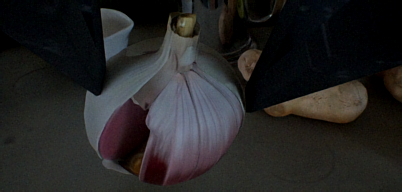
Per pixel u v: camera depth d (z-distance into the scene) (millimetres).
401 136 289
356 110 284
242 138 298
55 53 85
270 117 319
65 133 320
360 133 295
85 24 89
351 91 287
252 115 323
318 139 292
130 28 366
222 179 262
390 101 328
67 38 78
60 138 314
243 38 402
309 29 101
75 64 90
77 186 267
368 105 325
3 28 75
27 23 73
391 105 323
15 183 274
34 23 73
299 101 296
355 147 282
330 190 249
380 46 74
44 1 65
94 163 286
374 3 68
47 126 330
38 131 325
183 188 258
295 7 99
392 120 306
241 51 404
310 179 258
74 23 80
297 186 253
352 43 74
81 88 381
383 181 253
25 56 453
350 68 84
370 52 77
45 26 74
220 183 259
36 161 292
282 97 105
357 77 89
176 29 99
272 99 107
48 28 74
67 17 75
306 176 260
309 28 101
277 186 254
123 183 266
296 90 99
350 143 286
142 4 505
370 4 69
